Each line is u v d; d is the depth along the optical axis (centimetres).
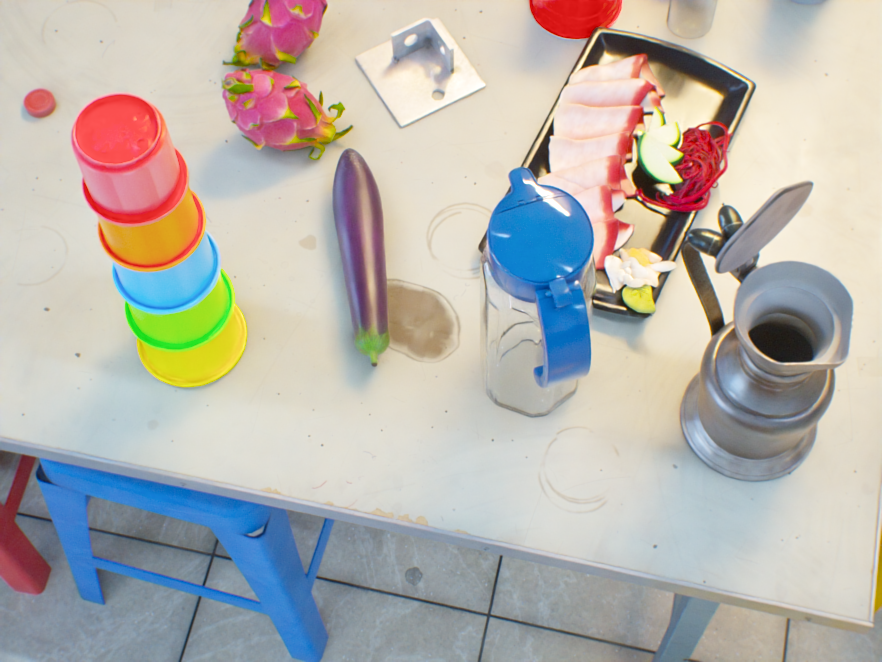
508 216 106.8
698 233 109.4
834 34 145.3
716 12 147.0
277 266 135.3
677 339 130.5
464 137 141.2
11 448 129.4
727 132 137.3
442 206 137.7
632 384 128.7
